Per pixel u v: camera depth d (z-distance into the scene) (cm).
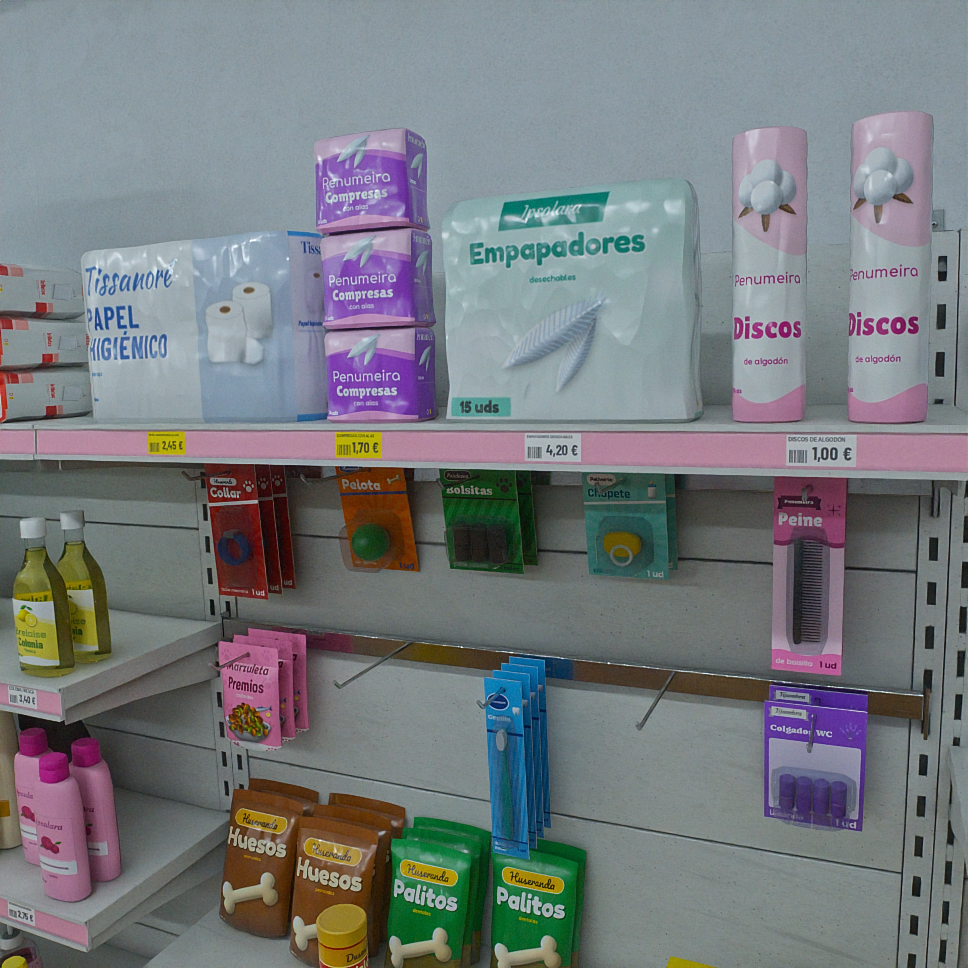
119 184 154.9
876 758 100.8
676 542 104.7
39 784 116.5
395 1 129.7
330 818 128.0
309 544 128.5
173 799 146.4
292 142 139.7
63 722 137.7
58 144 159.4
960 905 99.0
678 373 76.4
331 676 130.0
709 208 116.0
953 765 92.4
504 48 124.1
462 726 122.2
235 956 124.3
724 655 106.4
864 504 97.9
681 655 108.5
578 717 115.1
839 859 103.9
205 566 136.8
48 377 116.5
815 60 108.5
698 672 105.9
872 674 99.8
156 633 131.9
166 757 145.8
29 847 126.6
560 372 79.3
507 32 123.6
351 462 87.3
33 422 111.0
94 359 103.2
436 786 125.2
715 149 114.7
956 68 102.5
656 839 112.9
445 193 130.5
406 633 123.9
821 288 96.7
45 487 148.9
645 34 116.2
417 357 87.4
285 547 126.6
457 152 128.9
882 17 104.9
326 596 128.5
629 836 114.4
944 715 97.2
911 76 104.5
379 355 87.1
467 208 81.7
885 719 99.9
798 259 72.0
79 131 157.0
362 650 124.8
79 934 114.3
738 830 108.5
